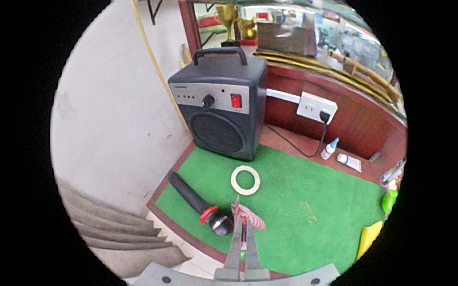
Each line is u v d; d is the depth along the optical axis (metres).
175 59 0.830
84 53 0.222
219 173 0.371
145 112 0.776
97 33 0.226
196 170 0.385
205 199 0.324
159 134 0.958
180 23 0.683
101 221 0.337
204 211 0.261
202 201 0.288
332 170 0.315
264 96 0.297
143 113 0.763
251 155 0.342
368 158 0.318
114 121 0.570
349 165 0.295
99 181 0.506
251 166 0.374
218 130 0.298
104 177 0.546
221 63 0.246
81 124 0.355
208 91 0.221
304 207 0.268
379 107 0.184
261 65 0.222
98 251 0.136
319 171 0.324
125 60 0.491
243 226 0.126
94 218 0.295
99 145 0.496
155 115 0.867
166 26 0.604
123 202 0.706
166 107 0.940
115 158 0.624
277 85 0.376
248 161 0.386
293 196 0.295
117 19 0.280
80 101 0.316
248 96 0.198
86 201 0.320
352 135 0.323
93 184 0.457
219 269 0.057
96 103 0.421
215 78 0.201
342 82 0.257
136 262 0.285
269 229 0.251
